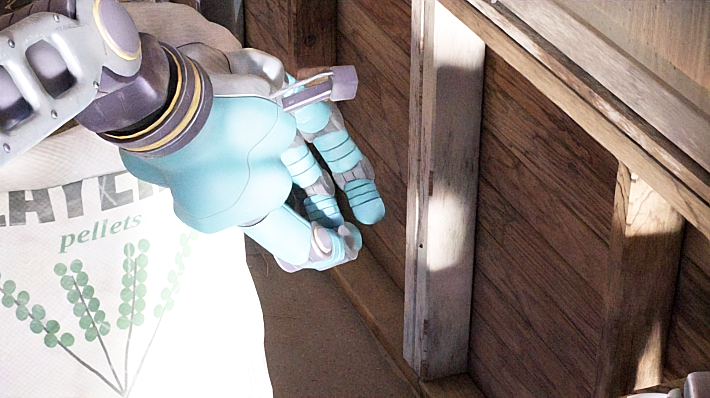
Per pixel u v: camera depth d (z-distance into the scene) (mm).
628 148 1977
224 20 1625
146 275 1369
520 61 2209
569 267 2415
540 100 2390
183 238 1392
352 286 3141
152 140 1095
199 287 1426
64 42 969
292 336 3061
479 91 2562
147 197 1328
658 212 2031
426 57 2526
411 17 2785
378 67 2989
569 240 2396
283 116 1159
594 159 2269
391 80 2941
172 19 1449
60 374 1369
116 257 1348
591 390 2437
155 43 1084
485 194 2652
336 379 2943
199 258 1414
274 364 2983
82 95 963
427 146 2605
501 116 2530
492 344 2767
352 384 2930
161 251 1370
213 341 1455
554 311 2501
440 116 2561
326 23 3136
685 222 2069
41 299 1338
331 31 3150
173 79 1091
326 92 1149
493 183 2613
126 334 1383
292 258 1236
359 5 3011
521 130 2472
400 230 3073
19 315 1341
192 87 1096
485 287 2744
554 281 2475
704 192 1805
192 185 1133
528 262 2550
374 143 3104
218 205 1138
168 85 1085
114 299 1362
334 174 1303
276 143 1165
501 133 2544
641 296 2103
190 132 1107
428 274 2735
